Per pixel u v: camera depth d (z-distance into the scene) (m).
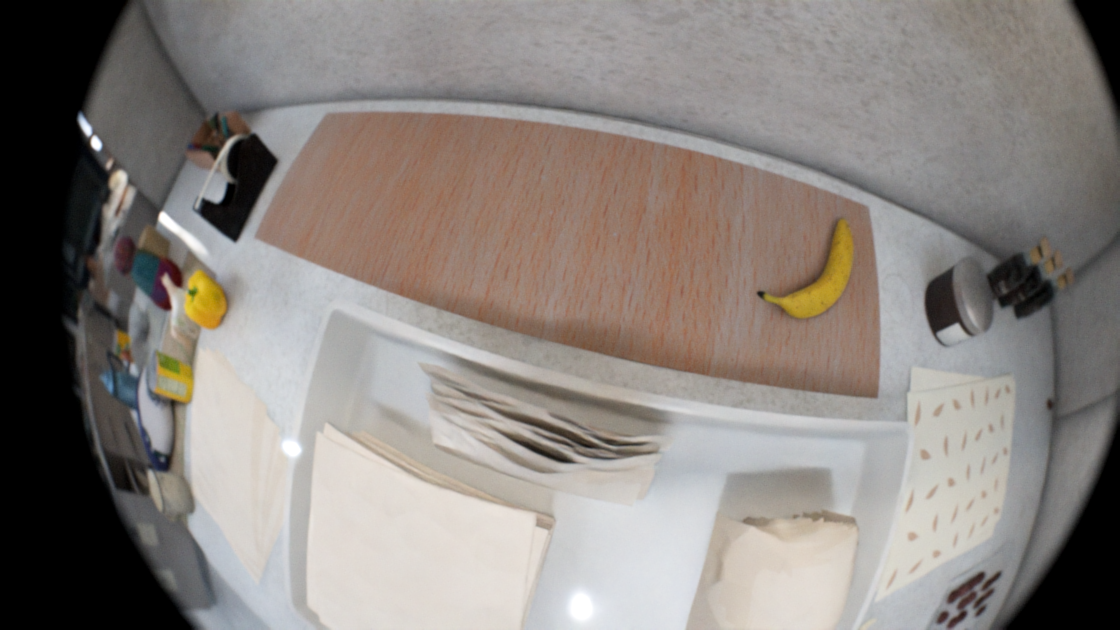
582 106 0.478
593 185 0.435
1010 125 0.202
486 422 0.258
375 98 0.520
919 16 0.189
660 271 0.392
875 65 0.274
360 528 0.216
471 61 0.430
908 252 0.408
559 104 0.483
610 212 0.420
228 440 0.270
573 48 0.389
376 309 0.371
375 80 0.477
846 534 0.197
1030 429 0.249
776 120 0.407
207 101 0.516
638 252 0.401
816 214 0.426
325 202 0.432
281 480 0.269
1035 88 0.127
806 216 0.424
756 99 0.389
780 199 0.433
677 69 0.385
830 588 0.163
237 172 0.389
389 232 0.410
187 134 0.512
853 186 0.447
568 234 0.409
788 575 0.183
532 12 0.348
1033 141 0.183
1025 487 0.191
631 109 0.463
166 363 0.233
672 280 0.388
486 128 0.476
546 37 0.380
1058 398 0.234
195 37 0.275
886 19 0.218
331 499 0.224
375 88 0.496
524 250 0.401
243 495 0.240
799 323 0.368
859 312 0.372
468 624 0.185
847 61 0.289
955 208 0.383
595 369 0.352
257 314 0.359
